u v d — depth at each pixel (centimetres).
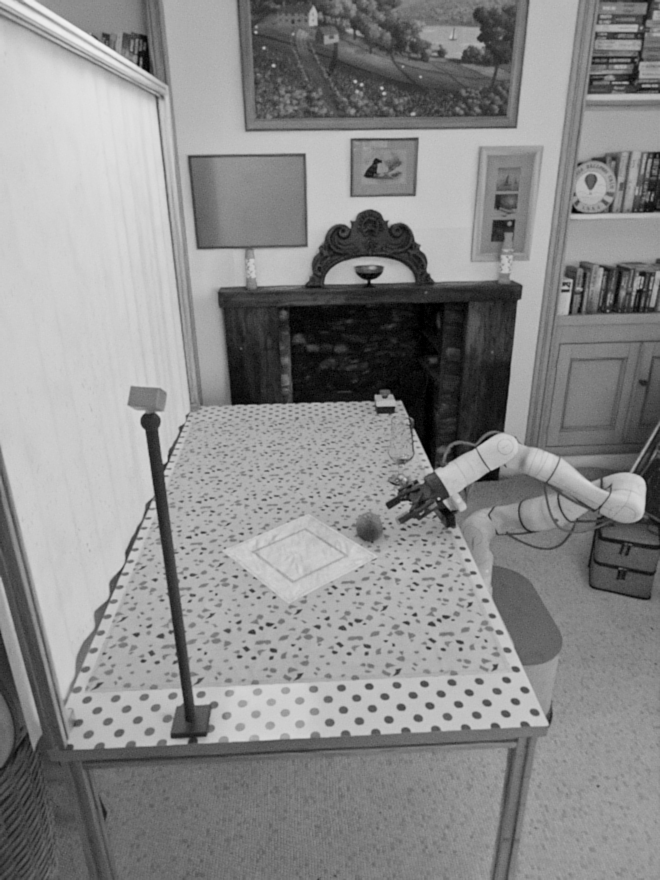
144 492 173.4
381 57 254.7
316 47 251.8
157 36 246.8
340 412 237.0
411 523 162.7
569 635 225.4
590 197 289.8
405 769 176.2
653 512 273.4
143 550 152.8
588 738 184.9
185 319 228.9
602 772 174.6
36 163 108.1
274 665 117.0
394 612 130.4
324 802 167.4
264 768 177.1
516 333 306.3
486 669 115.4
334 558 148.4
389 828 160.6
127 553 277.1
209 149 265.6
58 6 265.4
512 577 208.1
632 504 146.0
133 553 151.8
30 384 102.6
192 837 159.1
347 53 253.3
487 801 167.1
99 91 144.1
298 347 357.5
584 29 254.9
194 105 258.7
